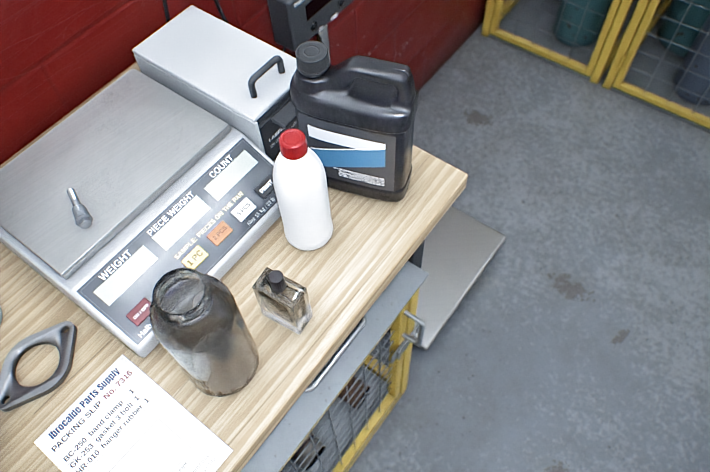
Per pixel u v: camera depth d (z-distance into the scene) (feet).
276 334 2.585
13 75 2.969
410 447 5.164
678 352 5.542
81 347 2.580
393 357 4.155
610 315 5.757
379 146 2.567
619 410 5.277
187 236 2.622
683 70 6.975
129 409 2.428
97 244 2.472
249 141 2.837
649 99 7.089
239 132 2.838
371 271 2.735
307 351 2.539
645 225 6.284
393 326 3.961
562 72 7.515
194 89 2.849
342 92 2.460
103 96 2.912
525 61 7.639
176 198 2.652
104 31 3.272
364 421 5.177
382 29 5.850
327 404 3.195
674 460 5.044
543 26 7.923
